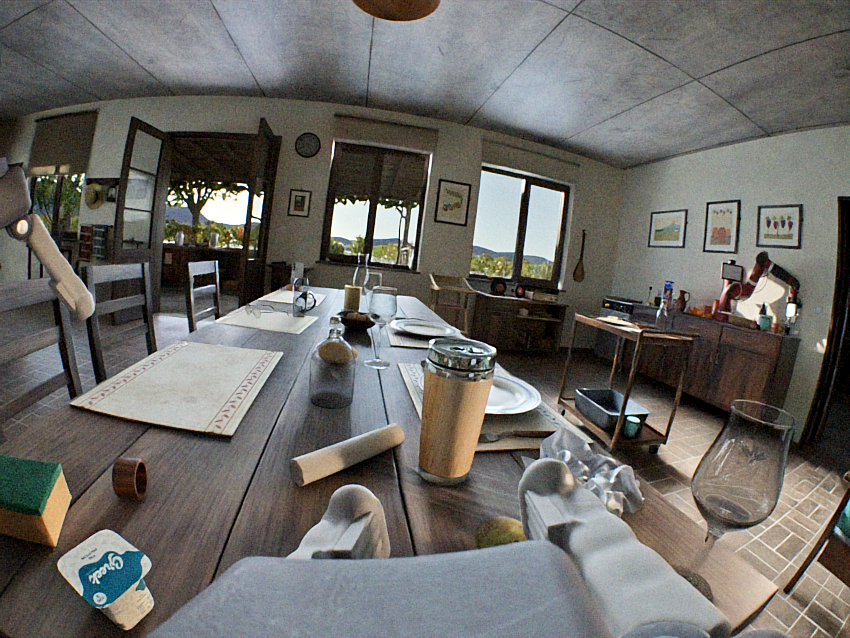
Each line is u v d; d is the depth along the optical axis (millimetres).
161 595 171
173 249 5892
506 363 3882
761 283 2471
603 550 64
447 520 340
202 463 358
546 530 81
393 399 663
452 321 4413
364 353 949
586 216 4568
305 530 294
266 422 494
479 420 397
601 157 4308
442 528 326
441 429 389
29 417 1126
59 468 206
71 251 3297
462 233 4284
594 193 4547
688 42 1609
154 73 2732
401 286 4238
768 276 2392
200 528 259
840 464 1299
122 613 122
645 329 1684
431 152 4080
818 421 1770
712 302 3066
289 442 451
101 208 3382
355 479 395
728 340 2443
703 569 234
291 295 1802
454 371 375
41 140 2951
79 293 203
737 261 2766
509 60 2498
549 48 2210
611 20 1697
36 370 1598
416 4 1216
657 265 3930
